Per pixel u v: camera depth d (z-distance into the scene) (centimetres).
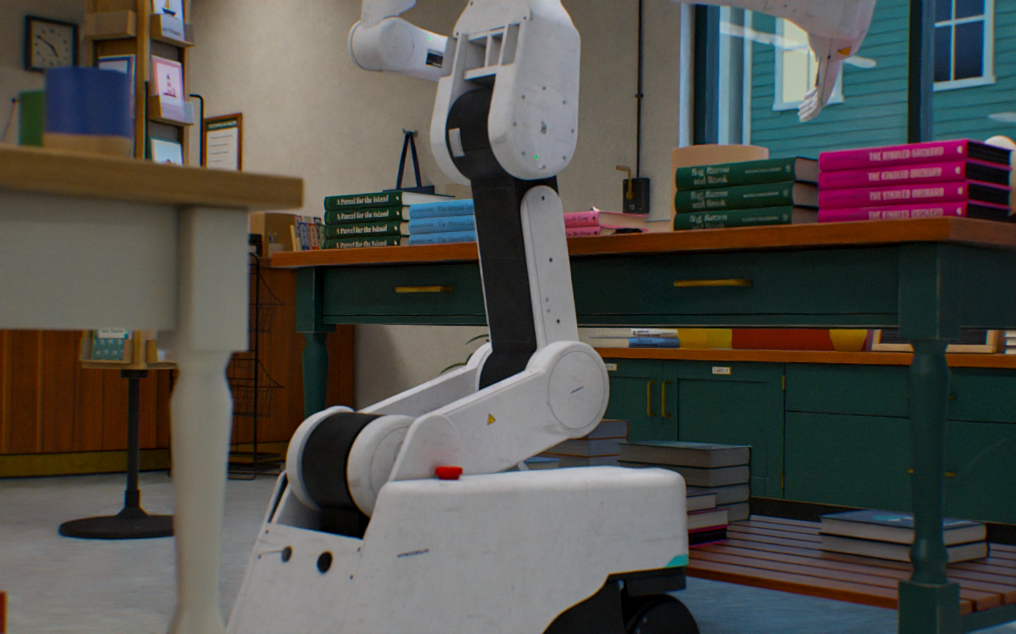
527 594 209.2
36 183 126.0
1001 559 265.9
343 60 727.8
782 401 461.3
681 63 580.0
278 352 666.5
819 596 232.9
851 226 217.8
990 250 228.3
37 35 842.2
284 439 669.5
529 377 230.5
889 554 262.9
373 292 303.8
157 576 357.8
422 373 682.5
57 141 140.0
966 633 220.7
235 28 792.8
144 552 396.4
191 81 821.6
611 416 511.5
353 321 308.5
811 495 453.3
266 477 603.4
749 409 470.8
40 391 592.0
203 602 143.4
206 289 142.2
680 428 490.2
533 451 230.8
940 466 214.3
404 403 234.7
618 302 257.1
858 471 442.0
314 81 743.8
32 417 590.4
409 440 211.4
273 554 220.8
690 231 238.8
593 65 611.7
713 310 242.6
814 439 452.9
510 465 227.7
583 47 615.8
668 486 226.4
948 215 218.6
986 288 227.4
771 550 271.6
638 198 587.3
